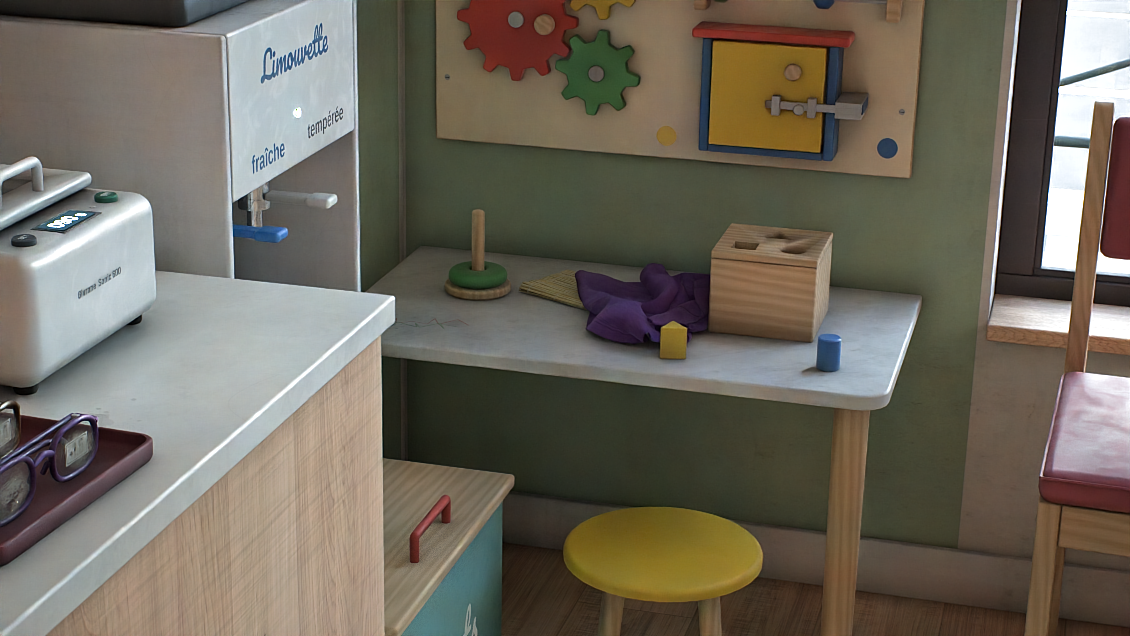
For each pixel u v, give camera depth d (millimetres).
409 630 2346
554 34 2999
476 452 3289
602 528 2739
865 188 2976
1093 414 2640
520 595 3132
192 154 1732
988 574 3099
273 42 1798
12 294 1402
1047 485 2457
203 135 1723
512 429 3258
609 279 2972
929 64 2894
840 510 2684
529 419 3244
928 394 3049
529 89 3054
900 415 3071
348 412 1629
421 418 3297
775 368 2683
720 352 2740
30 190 1522
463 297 2933
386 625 2263
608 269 3091
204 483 1339
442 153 3142
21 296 1404
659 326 2785
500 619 2737
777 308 2781
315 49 1896
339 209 2052
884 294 2998
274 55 1804
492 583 2678
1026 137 3019
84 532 1224
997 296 3090
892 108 2913
